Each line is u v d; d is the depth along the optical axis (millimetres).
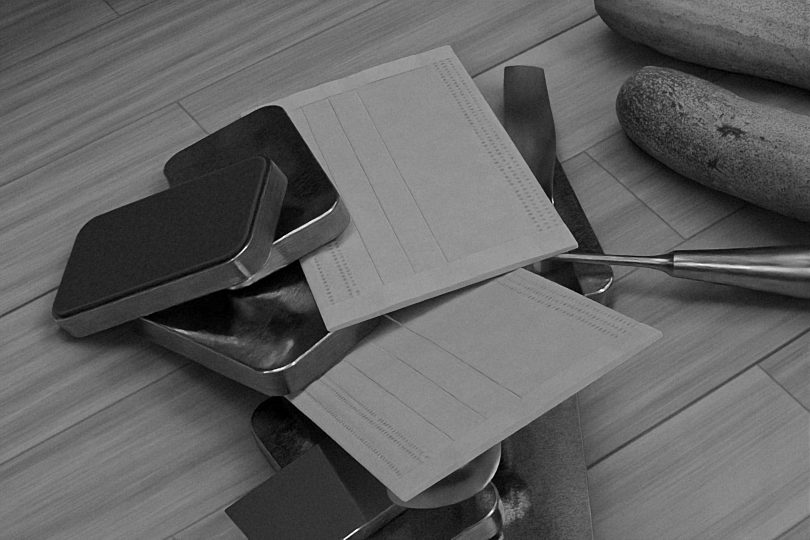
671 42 866
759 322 787
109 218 801
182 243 757
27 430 755
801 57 854
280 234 759
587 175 844
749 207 830
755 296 796
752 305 793
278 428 735
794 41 852
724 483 734
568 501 713
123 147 859
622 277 804
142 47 903
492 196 772
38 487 737
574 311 672
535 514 709
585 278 786
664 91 825
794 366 771
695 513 725
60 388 769
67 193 841
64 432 754
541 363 645
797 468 738
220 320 753
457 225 761
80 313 769
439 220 766
